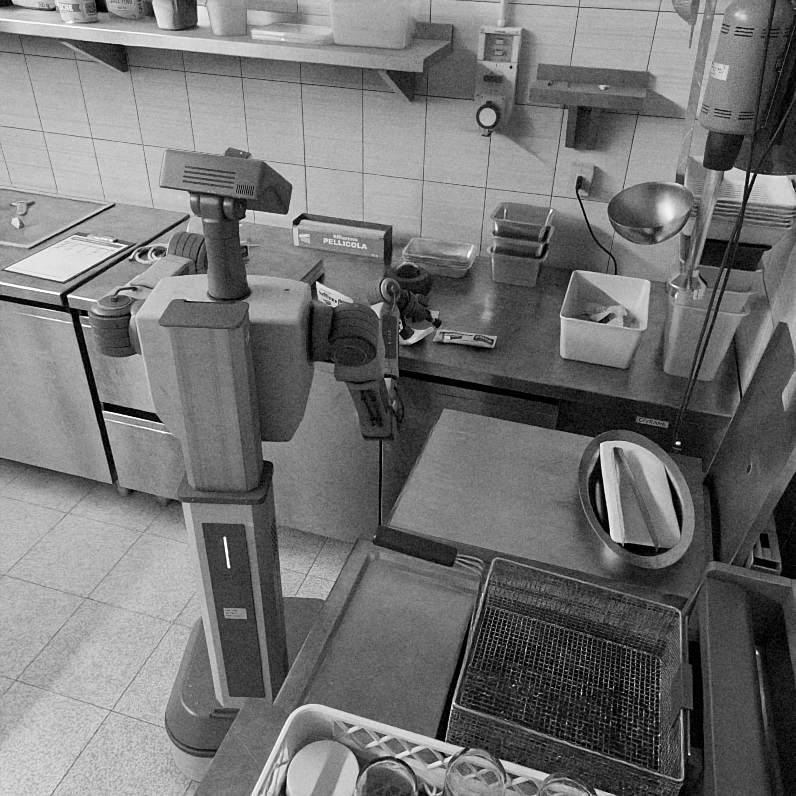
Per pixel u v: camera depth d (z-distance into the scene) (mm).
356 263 2348
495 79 2086
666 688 1079
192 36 2061
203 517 1392
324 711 836
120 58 2431
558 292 2208
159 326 1307
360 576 1268
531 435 1546
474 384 1923
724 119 1304
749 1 1221
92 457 2494
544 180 2257
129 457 2438
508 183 2294
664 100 2049
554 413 1859
